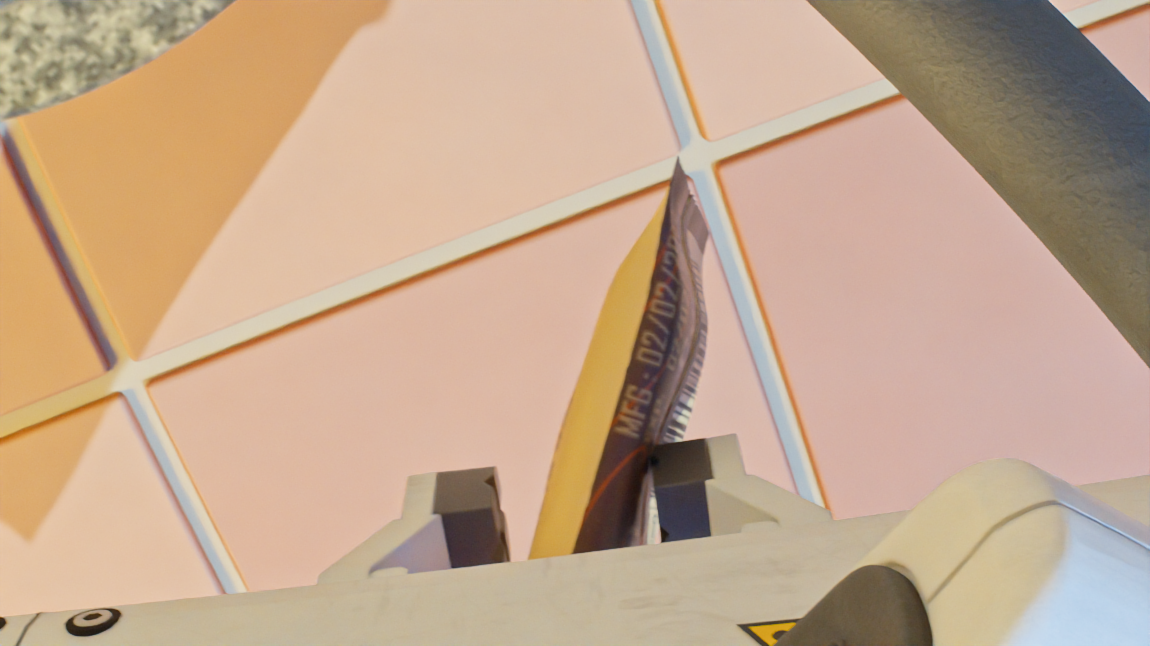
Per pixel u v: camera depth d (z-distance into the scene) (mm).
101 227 420
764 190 440
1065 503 110
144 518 450
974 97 68
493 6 413
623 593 225
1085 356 471
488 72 419
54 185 414
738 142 438
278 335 437
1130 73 441
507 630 220
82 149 412
